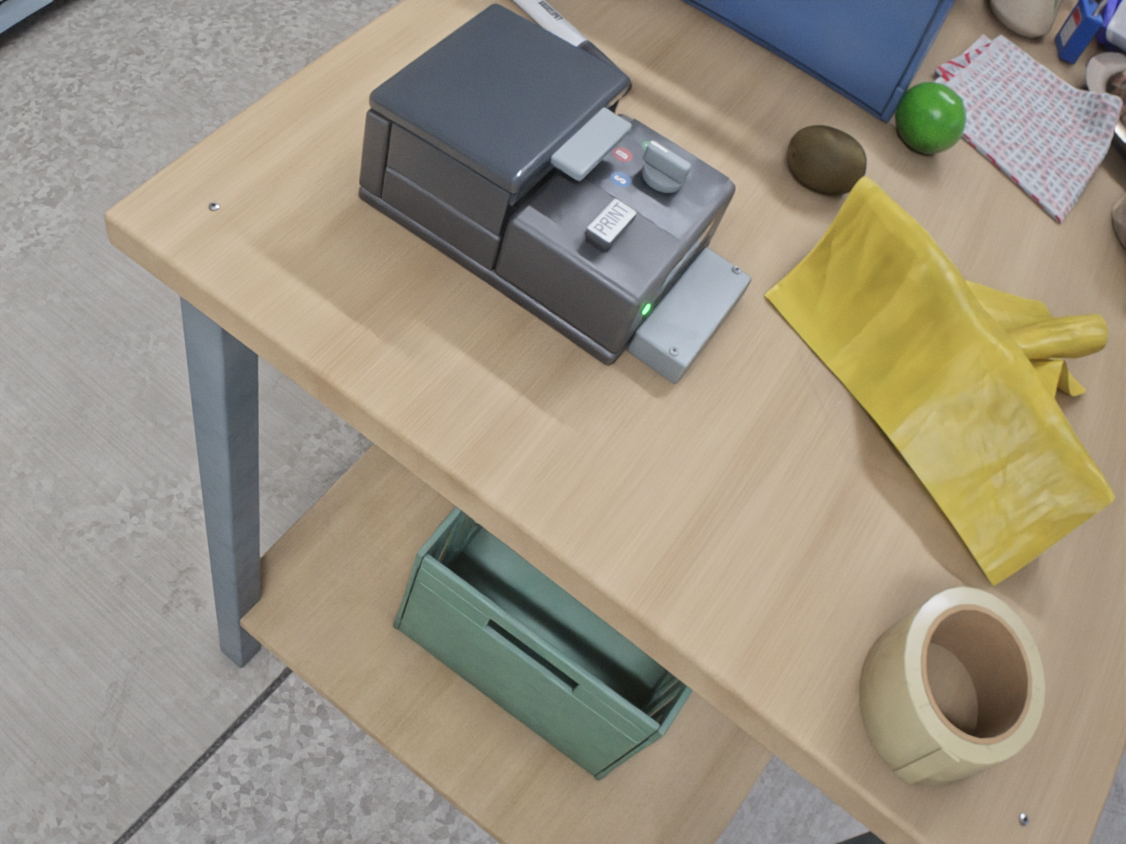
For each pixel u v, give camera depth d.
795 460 0.547
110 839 1.247
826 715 0.471
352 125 0.675
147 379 1.597
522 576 1.221
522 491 0.537
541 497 0.536
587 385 0.571
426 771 1.111
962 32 0.776
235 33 2.025
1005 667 0.447
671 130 0.680
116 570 1.437
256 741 1.315
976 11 0.798
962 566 0.511
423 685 1.162
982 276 0.622
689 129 0.682
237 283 0.606
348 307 0.597
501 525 0.541
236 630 1.235
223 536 1.013
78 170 1.826
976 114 0.701
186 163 0.656
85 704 1.338
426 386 0.570
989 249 0.636
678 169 0.551
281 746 1.312
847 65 0.685
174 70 1.965
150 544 1.457
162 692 1.348
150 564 1.442
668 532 0.525
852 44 0.670
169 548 1.454
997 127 0.693
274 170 0.653
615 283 0.531
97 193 1.796
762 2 0.704
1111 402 0.569
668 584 0.510
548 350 0.583
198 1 2.083
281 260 0.615
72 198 1.790
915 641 0.440
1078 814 0.432
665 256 0.540
